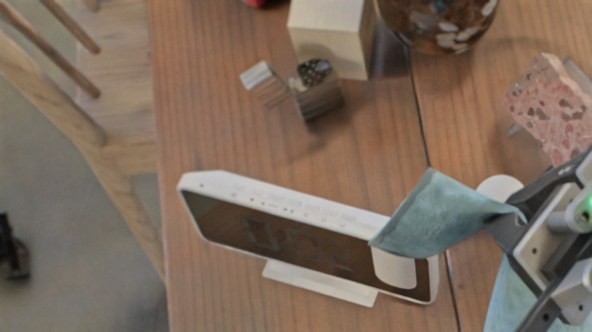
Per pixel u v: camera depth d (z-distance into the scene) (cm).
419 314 67.9
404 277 63.1
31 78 92.2
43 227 151.4
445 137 73.0
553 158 70.5
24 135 157.3
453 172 71.9
